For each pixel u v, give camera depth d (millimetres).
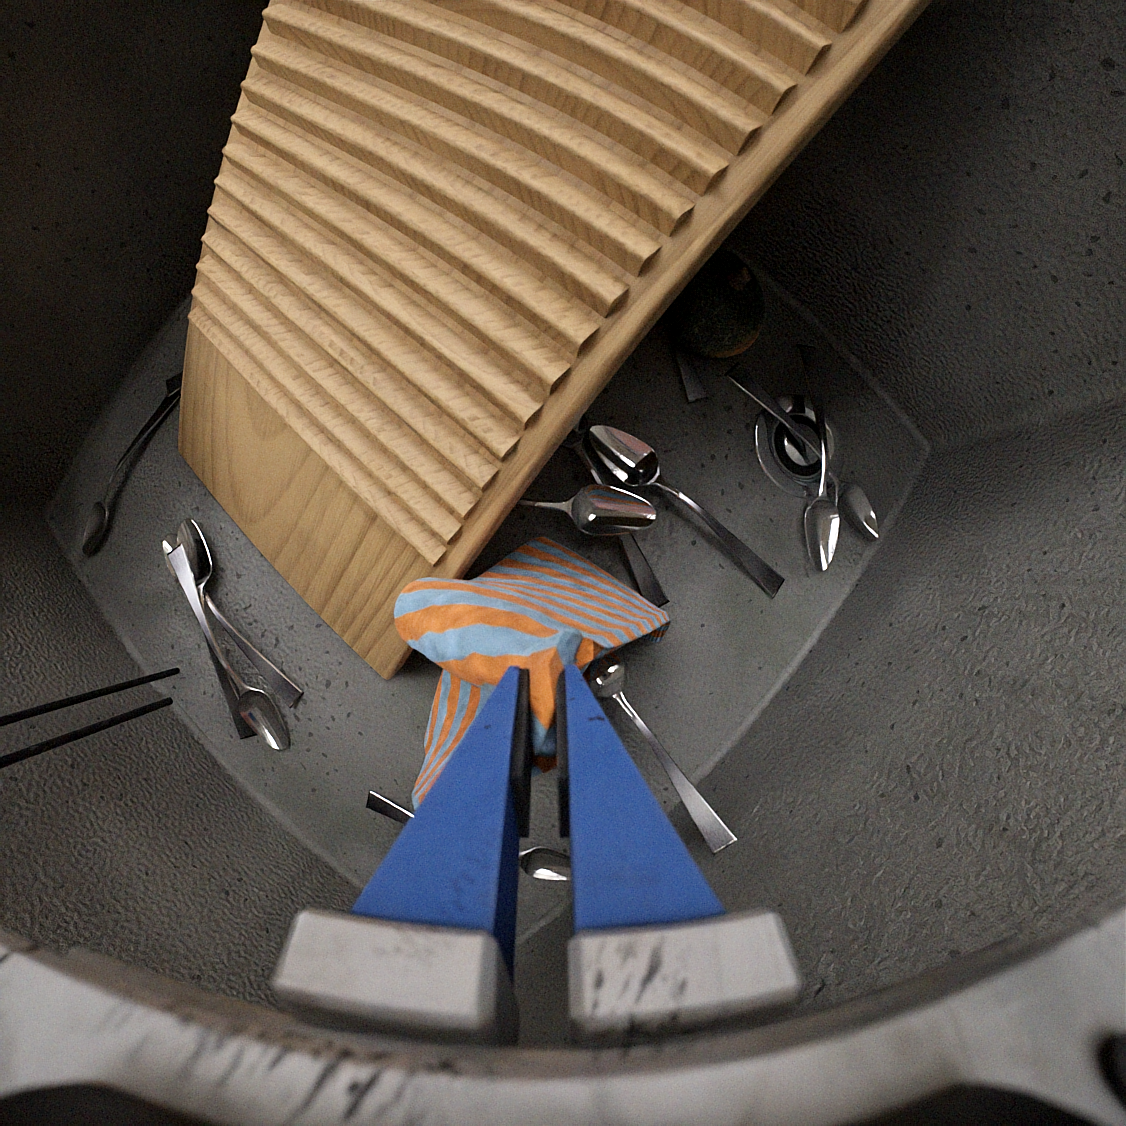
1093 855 67
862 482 288
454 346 143
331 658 268
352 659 269
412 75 98
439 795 66
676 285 115
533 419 149
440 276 134
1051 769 93
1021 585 150
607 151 100
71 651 206
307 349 168
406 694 270
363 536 206
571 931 241
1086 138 82
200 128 174
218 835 208
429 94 103
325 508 208
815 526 284
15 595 188
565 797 76
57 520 255
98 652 227
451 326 143
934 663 174
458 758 74
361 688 268
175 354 264
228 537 265
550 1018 181
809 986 108
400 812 262
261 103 118
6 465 199
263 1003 140
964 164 125
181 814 197
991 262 151
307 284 149
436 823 60
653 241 109
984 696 137
